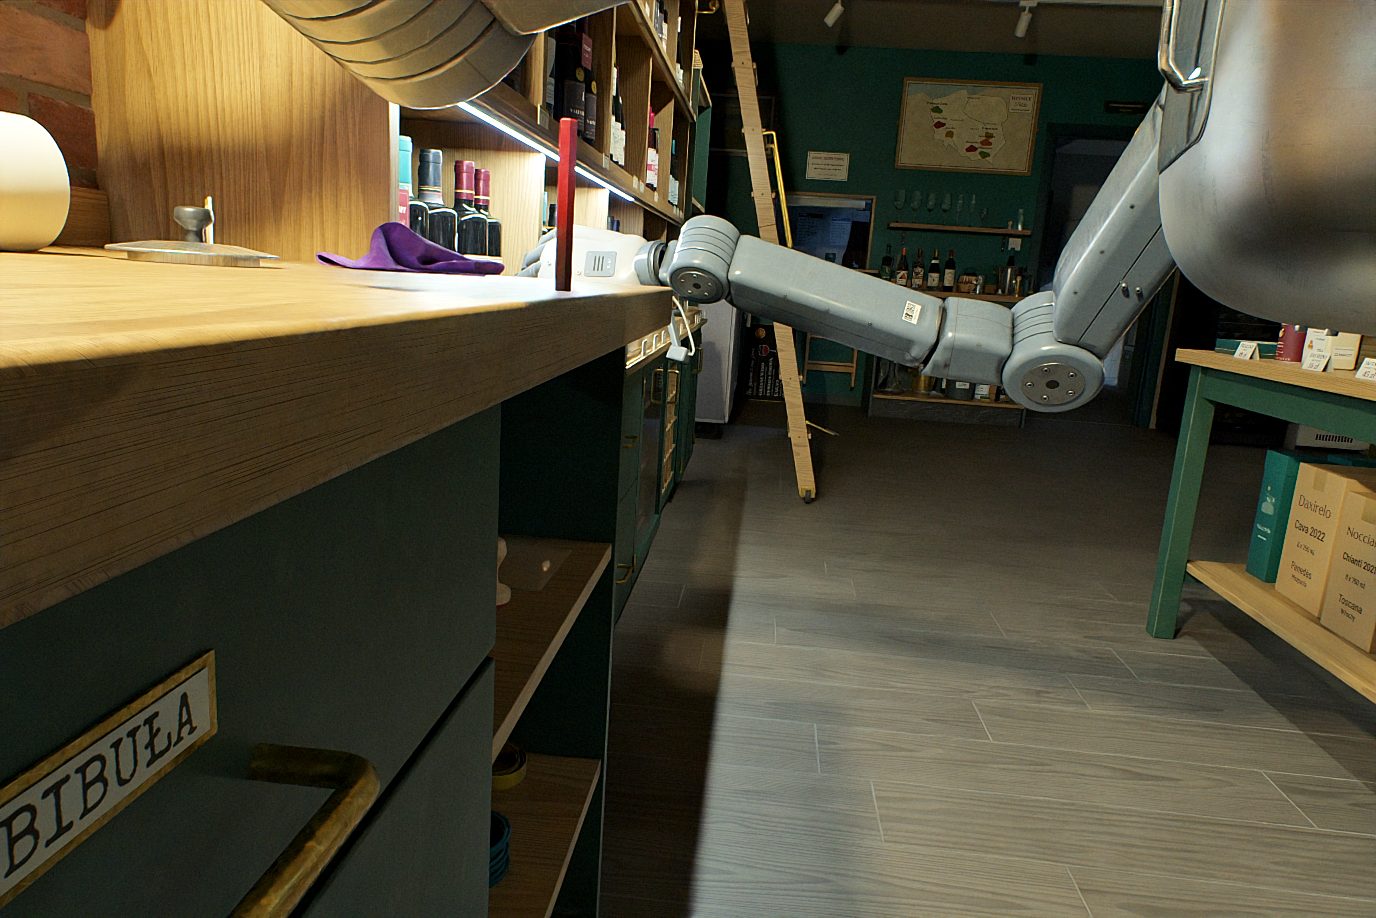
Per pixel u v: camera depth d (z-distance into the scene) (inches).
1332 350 77.49
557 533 39.51
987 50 250.59
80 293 9.63
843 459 190.10
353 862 12.43
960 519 146.77
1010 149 256.64
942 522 144.12
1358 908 57.30
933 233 263.02
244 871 9.64
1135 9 207.96
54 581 5.36
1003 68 253.11
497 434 17.53
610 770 66.75
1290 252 17.03
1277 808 68.00
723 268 42.15
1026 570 122.00
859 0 213.76
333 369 8.57
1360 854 63.01
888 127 258.52
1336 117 15.57
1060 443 229.78
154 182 38.98
